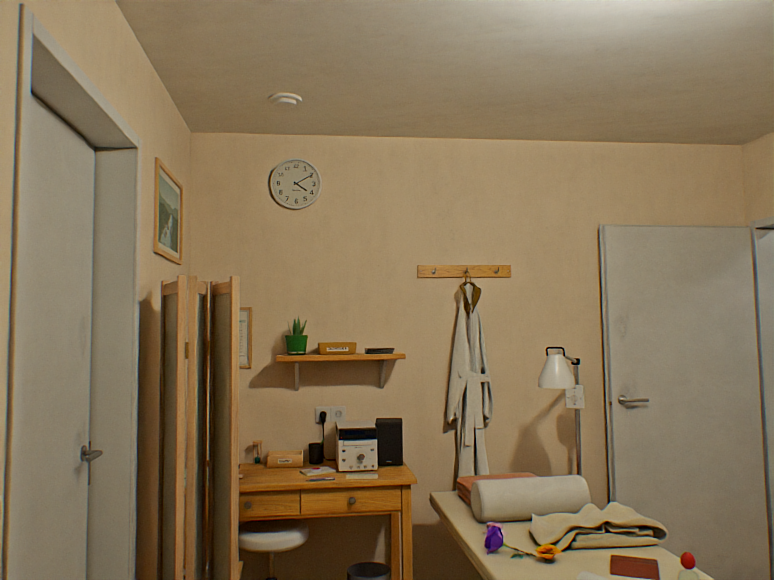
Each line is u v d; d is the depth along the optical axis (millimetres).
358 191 3565
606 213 3733
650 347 3559
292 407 3430
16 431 1333
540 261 3662
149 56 2509
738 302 3666
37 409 1798
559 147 3729
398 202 3587
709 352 3613
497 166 3674
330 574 3388
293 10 2163
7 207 1321
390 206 3580
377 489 2965
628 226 3596
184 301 2284
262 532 2965
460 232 3618
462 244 3614
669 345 3578
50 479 1888
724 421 3595
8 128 1327
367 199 3567
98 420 2239
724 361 3623
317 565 3383
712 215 3814
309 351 3464
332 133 3529
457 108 3153
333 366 3474
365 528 3428
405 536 2964
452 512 2900
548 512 2744
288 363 3446
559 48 2487
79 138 2144
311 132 3506
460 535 2609
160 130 2738
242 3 2112
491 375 3576
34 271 1782
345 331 3496
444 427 3522
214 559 2468
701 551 3514
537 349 3620
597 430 3626
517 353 3604
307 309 3480
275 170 3480
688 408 3567
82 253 2169
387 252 3558
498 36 2377
